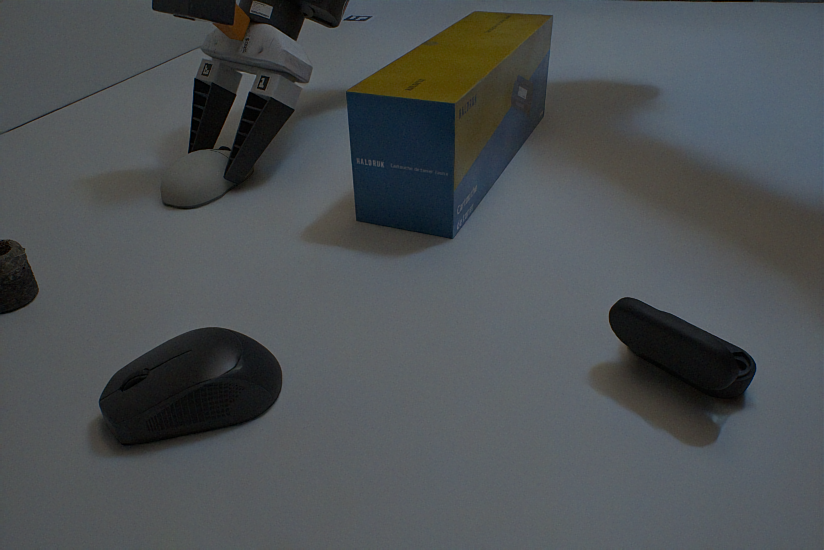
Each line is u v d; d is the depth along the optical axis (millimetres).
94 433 379
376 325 459
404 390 402
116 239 574
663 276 502
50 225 599
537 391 398
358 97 524
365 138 542
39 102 852
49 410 397
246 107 631
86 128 816
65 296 500
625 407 385
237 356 382
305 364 425
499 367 418
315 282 508
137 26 1006
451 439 368
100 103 900
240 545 315
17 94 819
